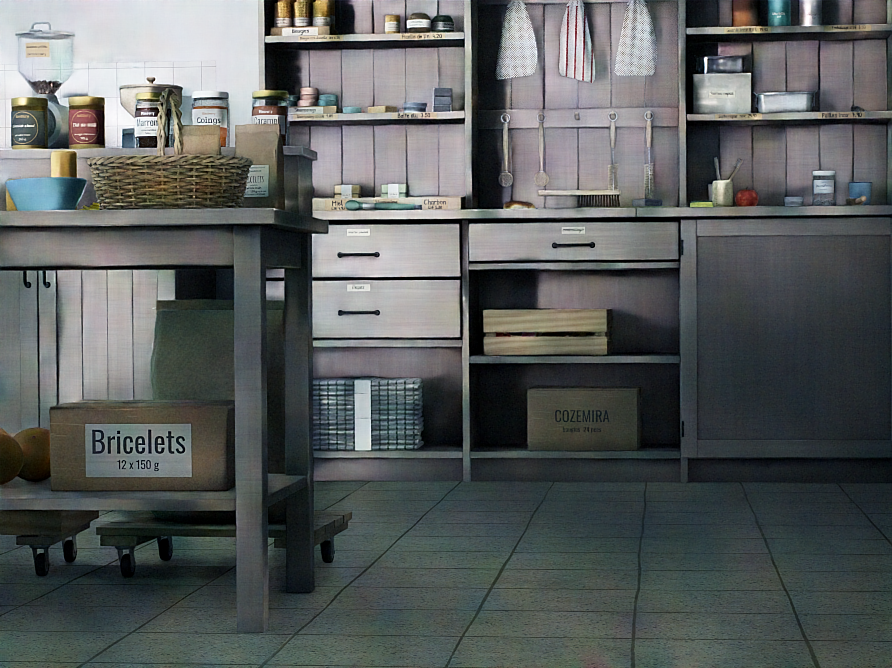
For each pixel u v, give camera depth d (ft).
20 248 12.201
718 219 21.332
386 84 22.917
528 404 21.799
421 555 15.620
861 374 21.233
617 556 15.493
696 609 12.859
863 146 22.379
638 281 22.674
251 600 12.051
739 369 21.364
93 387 21.426
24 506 12.204
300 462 13.634
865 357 21.225
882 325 21.200
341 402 21.987
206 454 12.556
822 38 22.243
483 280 22.855
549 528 17.383
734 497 19.950
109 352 21.400
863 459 21.410
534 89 22.744
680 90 21.857
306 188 13.548
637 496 20.105
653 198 22.631
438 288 21.656
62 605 13.181
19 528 14.352
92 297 21.407
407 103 22.288
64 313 21.442
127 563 14.421
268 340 14.503
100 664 11.048
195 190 12.132
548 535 16.876
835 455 21.255
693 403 21.399
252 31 23.178
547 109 22.677
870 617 12.501
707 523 17.694
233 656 11.271
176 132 12.700
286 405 13.636
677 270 22.626
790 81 22.447
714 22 22.521
